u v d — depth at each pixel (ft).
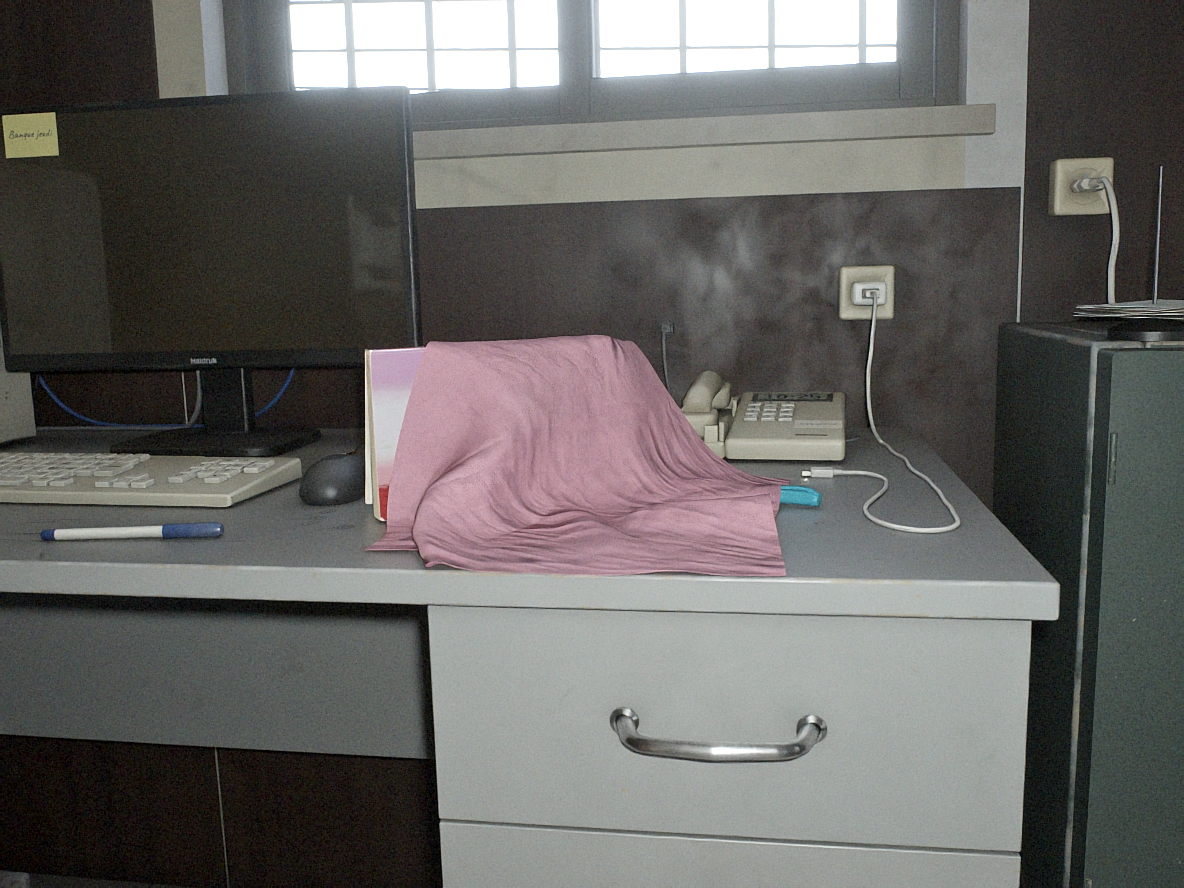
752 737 2.352
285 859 5.227
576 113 4.664
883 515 2.768
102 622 4.538
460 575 2.336
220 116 3.991
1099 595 2.965
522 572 2.303
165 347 4.166
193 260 4.094
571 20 4.604
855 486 3.159
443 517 2.579
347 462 3.174
